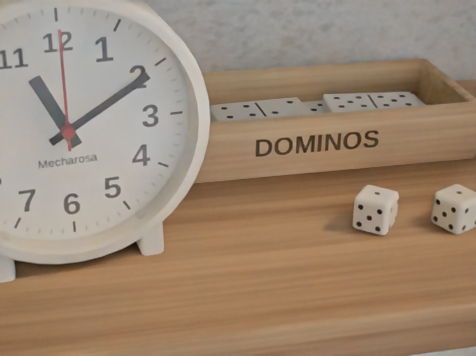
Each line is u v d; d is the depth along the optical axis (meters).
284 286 0.325
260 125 0.392
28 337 0.296
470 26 0.516
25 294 0.319
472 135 0.420
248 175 0.403
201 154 0.328
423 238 0.358
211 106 0.429
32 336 0.296
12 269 0.326
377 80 0.468
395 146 0.414
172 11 0.472
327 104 0.436
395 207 0.361
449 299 0.319
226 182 0.401
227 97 0.454
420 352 0.322
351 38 0.503
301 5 0.486
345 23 0.497
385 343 0.316
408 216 0.375
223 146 0.393
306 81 0.459
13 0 0.279
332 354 0.313
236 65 0.495
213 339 0.298
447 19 0.510
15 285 0.324
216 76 0.447
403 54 0.515
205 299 0.317
